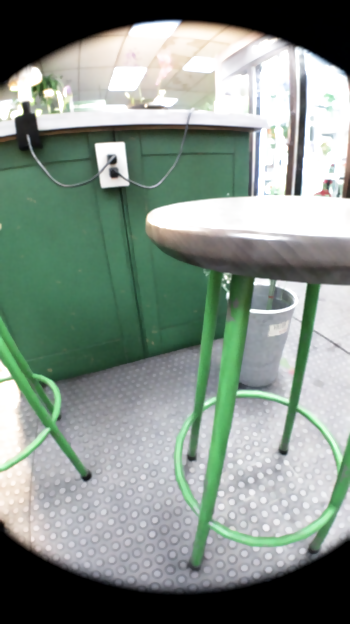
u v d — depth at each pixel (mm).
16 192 680
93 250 829
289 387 887
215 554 461
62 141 664
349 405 786
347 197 2003
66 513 545
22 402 882
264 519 518
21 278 784
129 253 896
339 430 708
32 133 594
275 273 146
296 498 552
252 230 142
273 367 860
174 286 991
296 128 2295
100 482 620
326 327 1210
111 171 681
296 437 706
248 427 753
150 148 754
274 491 575
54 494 587
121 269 885
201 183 859
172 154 786
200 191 869
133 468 655
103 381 973
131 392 914
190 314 1074
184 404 851
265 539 321
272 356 825
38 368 930
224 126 796
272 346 797
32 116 576
